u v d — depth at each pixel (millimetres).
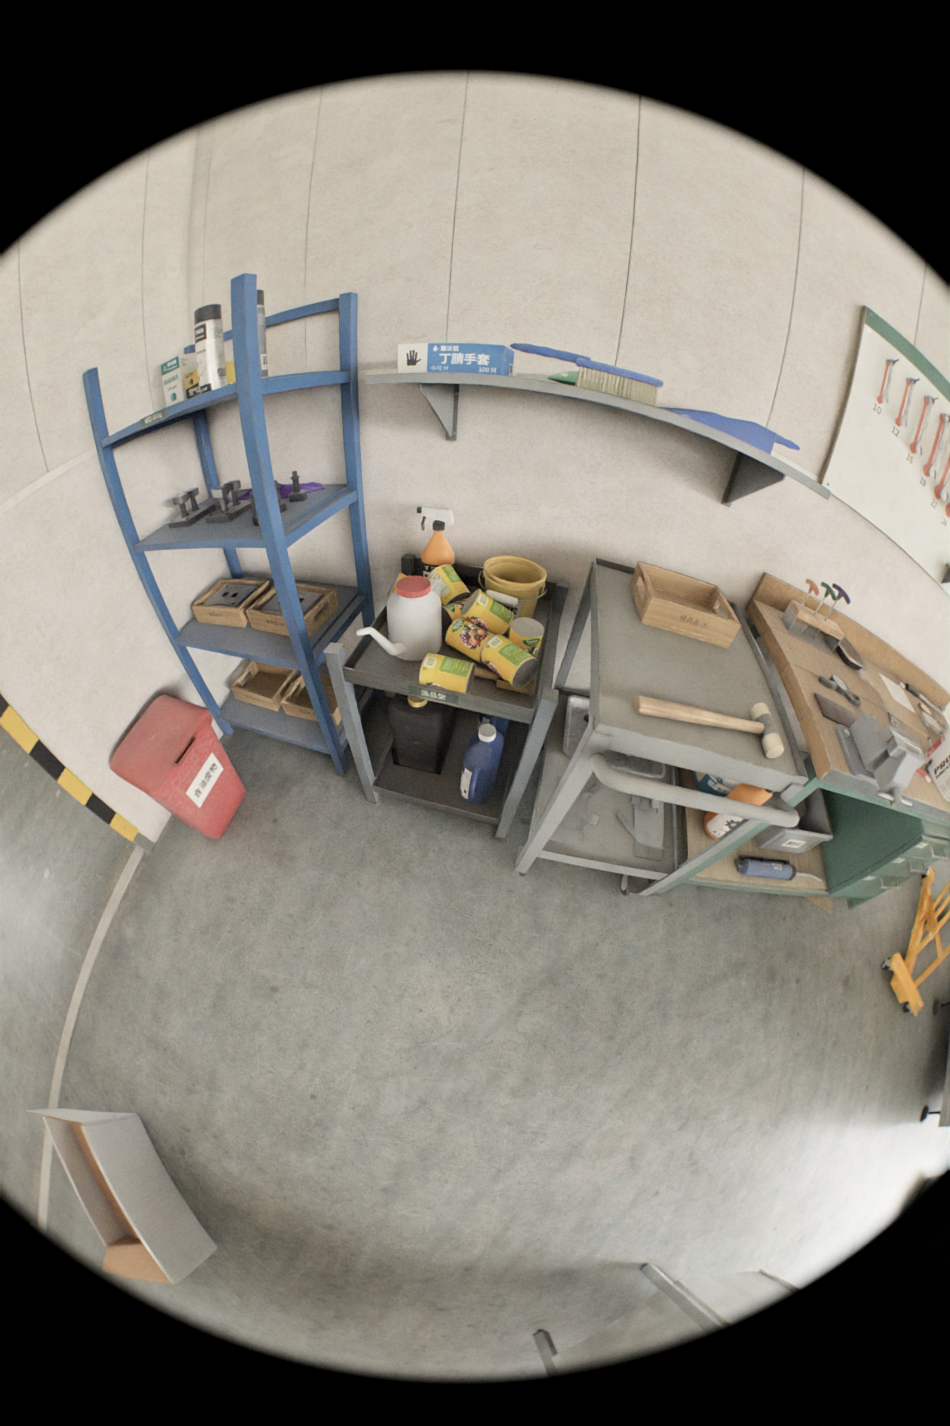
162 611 940
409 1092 725
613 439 681
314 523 784
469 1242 337
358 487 905
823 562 668
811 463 498
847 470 439
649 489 748
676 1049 777
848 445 389
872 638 709
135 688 946
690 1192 366
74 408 343
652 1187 426
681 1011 862
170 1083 577
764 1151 389
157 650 1007
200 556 1070
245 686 1441
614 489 780
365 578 1143
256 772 1362
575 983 954
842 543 596
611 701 585
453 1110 693
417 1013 888
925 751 517
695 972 944
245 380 396
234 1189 360
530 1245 315
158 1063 611
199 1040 715
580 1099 705
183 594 1053
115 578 751
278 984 894
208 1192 313
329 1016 855
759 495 636
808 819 1038
